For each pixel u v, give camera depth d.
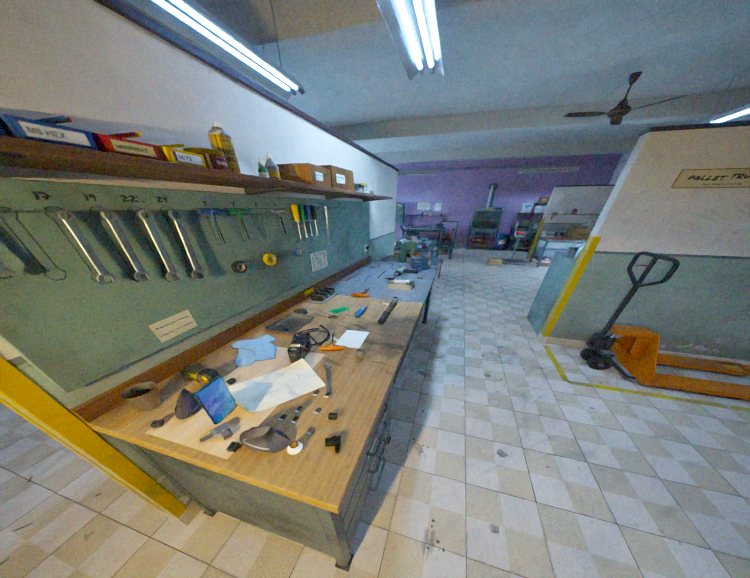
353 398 0.741
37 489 1.179
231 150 0.795
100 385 0.686
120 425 0.648
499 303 3.497
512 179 7.226
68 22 0.522
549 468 1.278
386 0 1.092
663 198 1.634
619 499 1.143
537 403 1.704
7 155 0.365
